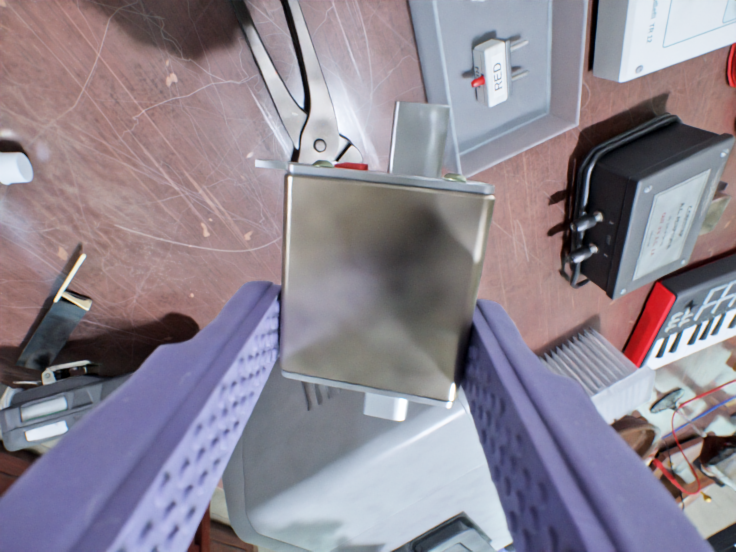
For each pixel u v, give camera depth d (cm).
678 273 51.5
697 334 56.1
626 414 65.6
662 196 29.9
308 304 8.5
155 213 24.9
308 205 7.9
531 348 50.7
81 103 20.4
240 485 26.0
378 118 25.9
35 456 149.3
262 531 24.6
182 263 27.6
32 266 24.4
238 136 23.8
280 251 29.6
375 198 7.6
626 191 29.8
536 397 5.9
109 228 24.6
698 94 33.9
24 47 18.4
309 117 23.4
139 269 26.8
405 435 24.0
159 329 30.3
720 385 88.4
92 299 27.0
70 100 20.2
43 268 24.7
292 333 8.8
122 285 27.1
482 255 7.6
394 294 8.1
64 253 24.6
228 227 27.1
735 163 41.4
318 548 29.3
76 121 20.8
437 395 8.6
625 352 59.7
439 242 7.6
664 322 51.2
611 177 30.6
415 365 8.5
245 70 21.9
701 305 51.7
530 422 5.5
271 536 25.4
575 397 6.0
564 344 52.9
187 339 31.7
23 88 19.3
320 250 8.1
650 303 52.1
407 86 25.3
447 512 34.1
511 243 37.5
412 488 28.3
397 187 7.5
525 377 6.4
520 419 5.6
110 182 23.0
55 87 19.7
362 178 7.6
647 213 30.6
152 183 23.8
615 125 32.9
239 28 20.6
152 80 20.8
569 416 5.6
